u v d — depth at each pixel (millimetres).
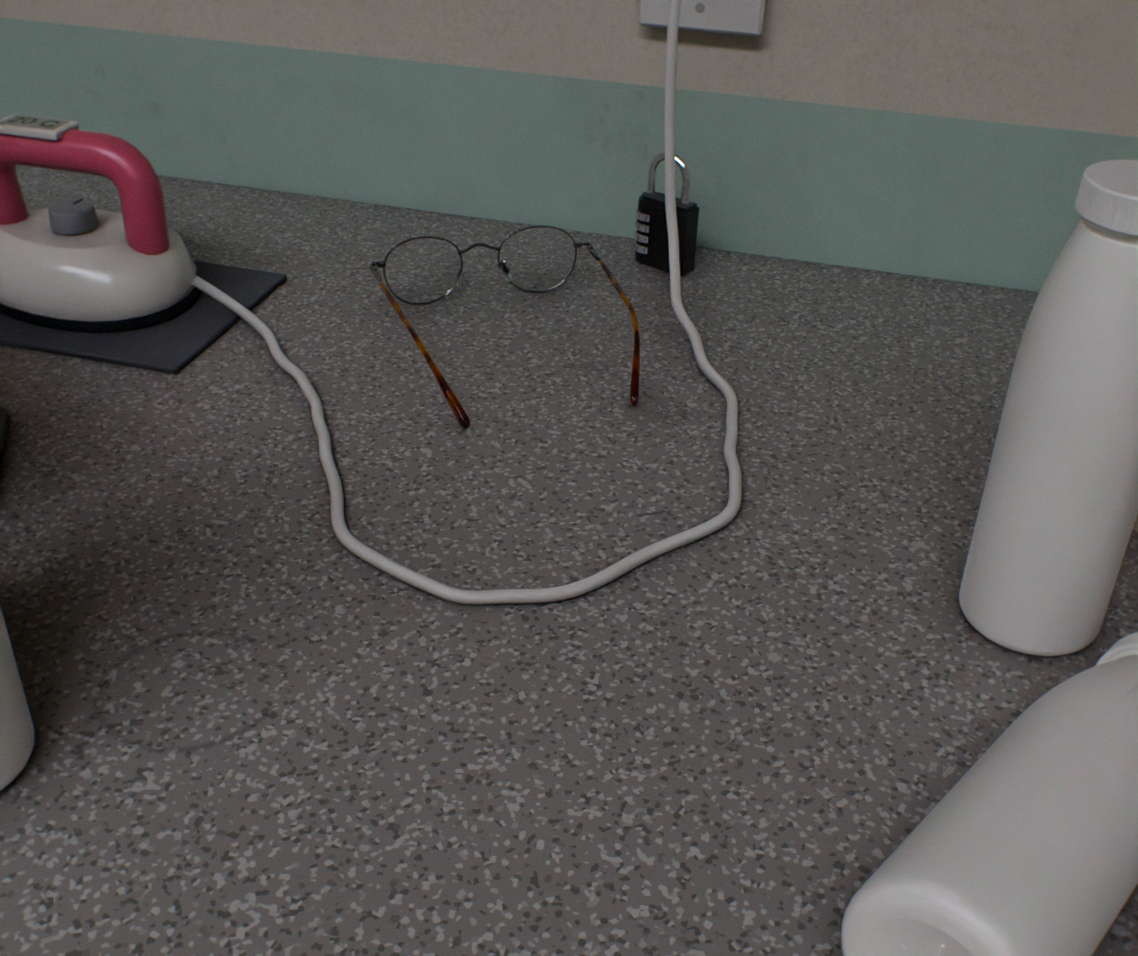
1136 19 711
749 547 563
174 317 732
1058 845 346
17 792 435
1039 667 501
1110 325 430
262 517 574
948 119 767
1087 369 438
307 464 612
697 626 517
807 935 394
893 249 817
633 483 605
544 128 841
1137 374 435
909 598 536
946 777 450
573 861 416
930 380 697
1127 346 431
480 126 853
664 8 764
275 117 893
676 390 681
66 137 695
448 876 409
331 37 850
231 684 482
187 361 691
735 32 760
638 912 399
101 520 569
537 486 601
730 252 840
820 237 827
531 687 485
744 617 523
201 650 498
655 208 794
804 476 613
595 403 668
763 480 609
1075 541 472
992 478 489
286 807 432
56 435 629
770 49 775
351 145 887
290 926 392
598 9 791
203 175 934
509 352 714
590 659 499
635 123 822
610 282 796
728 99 797
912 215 803
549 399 670
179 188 914
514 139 851
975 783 373
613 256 830
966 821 352
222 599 525
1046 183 770
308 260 813
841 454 631
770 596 535
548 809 434
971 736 468
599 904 402
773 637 512
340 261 813
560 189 860
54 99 936
